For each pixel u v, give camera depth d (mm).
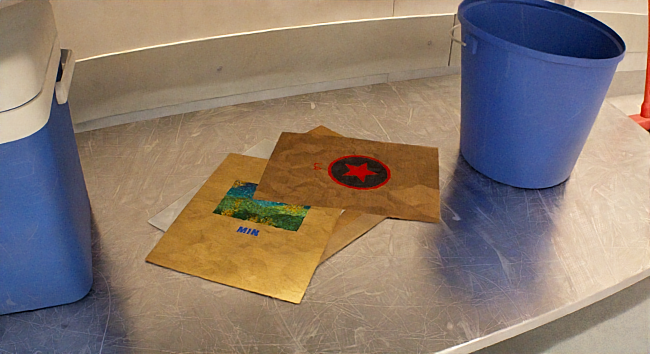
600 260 746
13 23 562
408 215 822
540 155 833
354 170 908
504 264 742
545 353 874
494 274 727
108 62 1043
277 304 681
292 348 627
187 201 838
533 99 769
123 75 1071
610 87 1597
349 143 978
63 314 647
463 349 637
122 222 797
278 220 804
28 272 609
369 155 949
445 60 1322
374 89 1156
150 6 1016
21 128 505
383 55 1256
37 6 607
